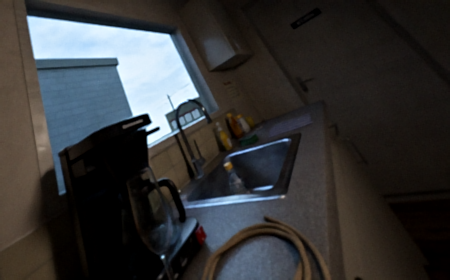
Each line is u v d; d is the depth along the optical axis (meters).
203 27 1.679
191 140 1.047
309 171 0.501
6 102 0.591
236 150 1.022
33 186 0.532
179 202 0.414
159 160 0.843
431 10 1.237
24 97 0.630
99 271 0.417
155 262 0.366
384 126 1.430
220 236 0.420
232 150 1.060
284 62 1.859
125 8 1.301
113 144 0.434
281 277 0.274
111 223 0.478
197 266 0.368
